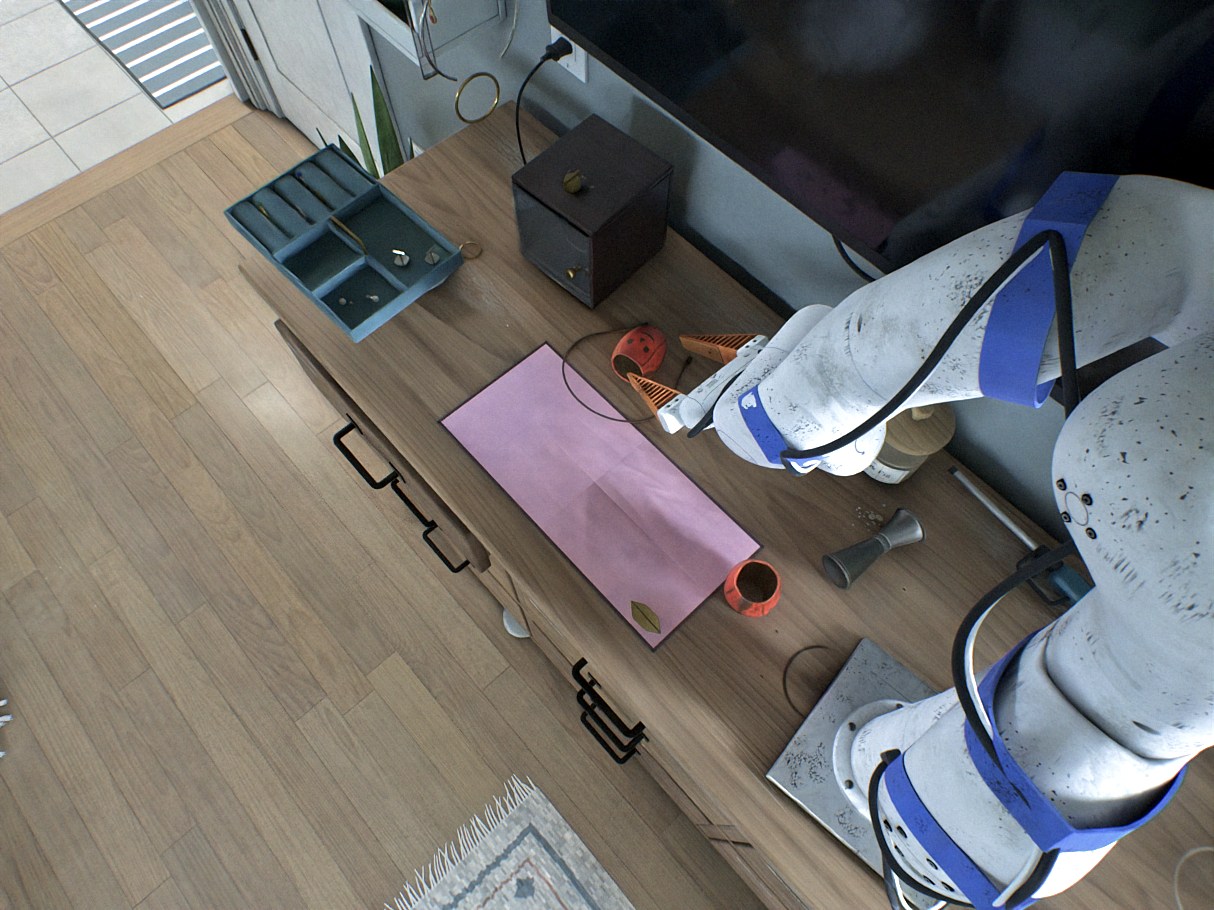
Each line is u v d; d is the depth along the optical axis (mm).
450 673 1649
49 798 1536
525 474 909
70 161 2288
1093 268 344
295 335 1069
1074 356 331
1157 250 349
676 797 1343
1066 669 388
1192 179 401
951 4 437
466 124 1429
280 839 1508
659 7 624
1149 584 276
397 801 1539
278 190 964
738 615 839
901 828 481
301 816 1526
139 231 2173
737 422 574
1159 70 379
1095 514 284
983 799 377
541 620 1196
